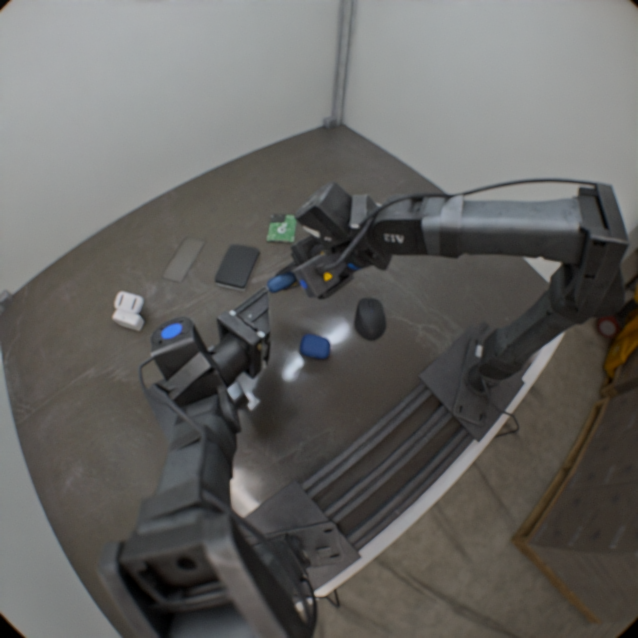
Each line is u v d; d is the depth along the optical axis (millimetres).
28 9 191
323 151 1009
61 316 665
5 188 490
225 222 827
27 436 507
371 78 870
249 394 609
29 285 705
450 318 714
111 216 809
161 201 868
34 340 625
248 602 111
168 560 137
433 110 782
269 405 601
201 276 739
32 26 249
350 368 646
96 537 432
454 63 627
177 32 528
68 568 369
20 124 419
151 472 517
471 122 711
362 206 379
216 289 723
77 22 336
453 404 577
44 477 471
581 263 252
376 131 1014
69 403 562
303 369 641
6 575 186
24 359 597
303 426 585
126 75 536
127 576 122
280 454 556
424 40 638
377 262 418
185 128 771
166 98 660
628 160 416
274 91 858
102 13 362
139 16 431
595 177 514
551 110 511
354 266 429
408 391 626
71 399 568
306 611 149
